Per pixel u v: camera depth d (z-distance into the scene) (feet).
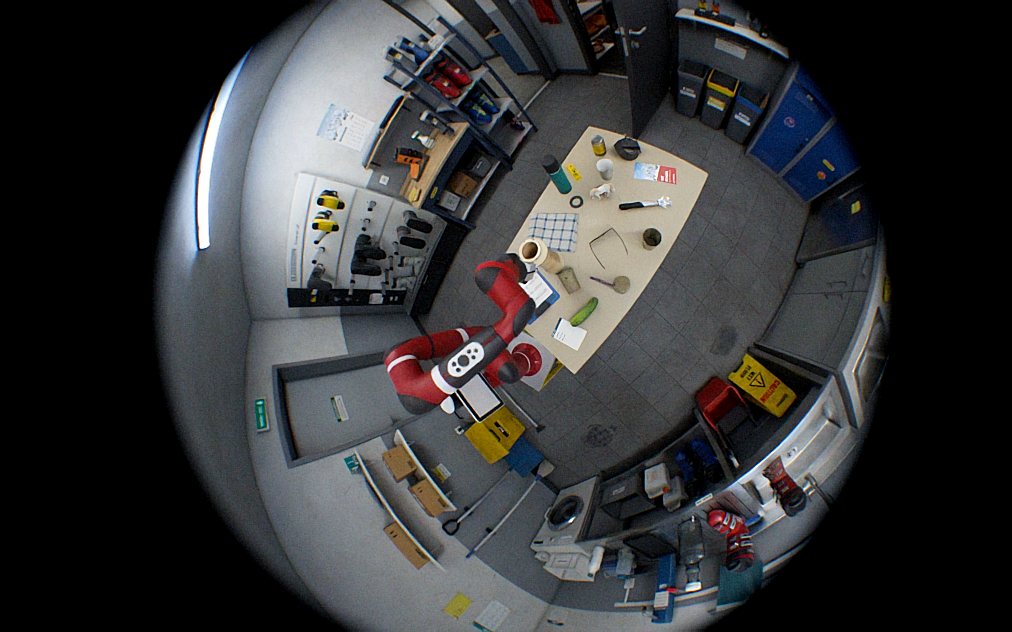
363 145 3.150
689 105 2.319
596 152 2.295
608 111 4.074
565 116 4.873
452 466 4.459
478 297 6.948
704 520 0.982
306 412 3.005
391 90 2.439
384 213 4.875
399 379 1.410
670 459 3.004
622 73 3.401
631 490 2.965
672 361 3.800
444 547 2.127
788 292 1.851
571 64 3.843
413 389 1.376
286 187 2.061
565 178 2.395
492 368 2.428
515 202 6.053
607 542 1.822
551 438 5.539
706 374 3.272
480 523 3.179
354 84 1.617
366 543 1.232
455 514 3.135
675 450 2.979
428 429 5.104
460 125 3.836
